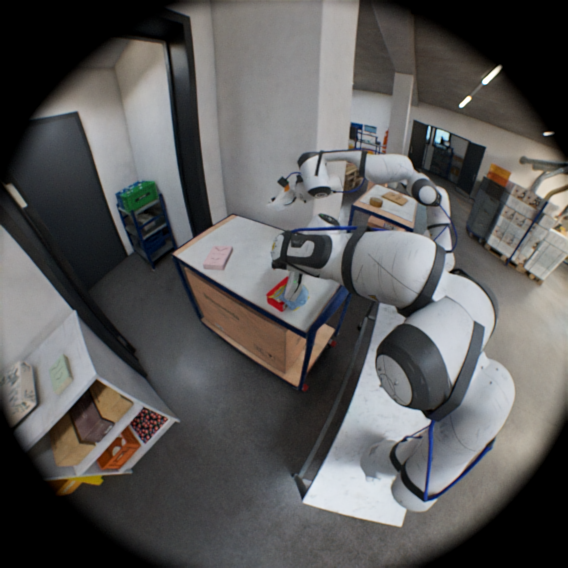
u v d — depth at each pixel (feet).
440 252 0.655
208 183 3.991
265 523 2.208
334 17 1.174
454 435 0.487
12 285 1.195
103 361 2.265
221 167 4.004
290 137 2.790
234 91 2.488
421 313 0.659
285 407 4.234
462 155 20.964
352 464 1.634
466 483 2.177
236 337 4.337
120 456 2.366
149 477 2.554
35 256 1.401
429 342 0.532
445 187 20.234
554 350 4.001
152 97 3.286
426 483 0.531
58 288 1.872
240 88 2.401
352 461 1.662
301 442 3.644
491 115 9.401
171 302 6.239
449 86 7.977
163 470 2.773
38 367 1.417
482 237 9.522
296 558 1.667
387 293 0.803
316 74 1.762
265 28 1.399
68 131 3.024
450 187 21.299
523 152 10.743
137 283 6.831
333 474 1.567
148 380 4.364
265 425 3.920
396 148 12.373
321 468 1.634
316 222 1.783
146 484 2.412
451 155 21.649
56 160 3.163
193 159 3.396
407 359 0.545
